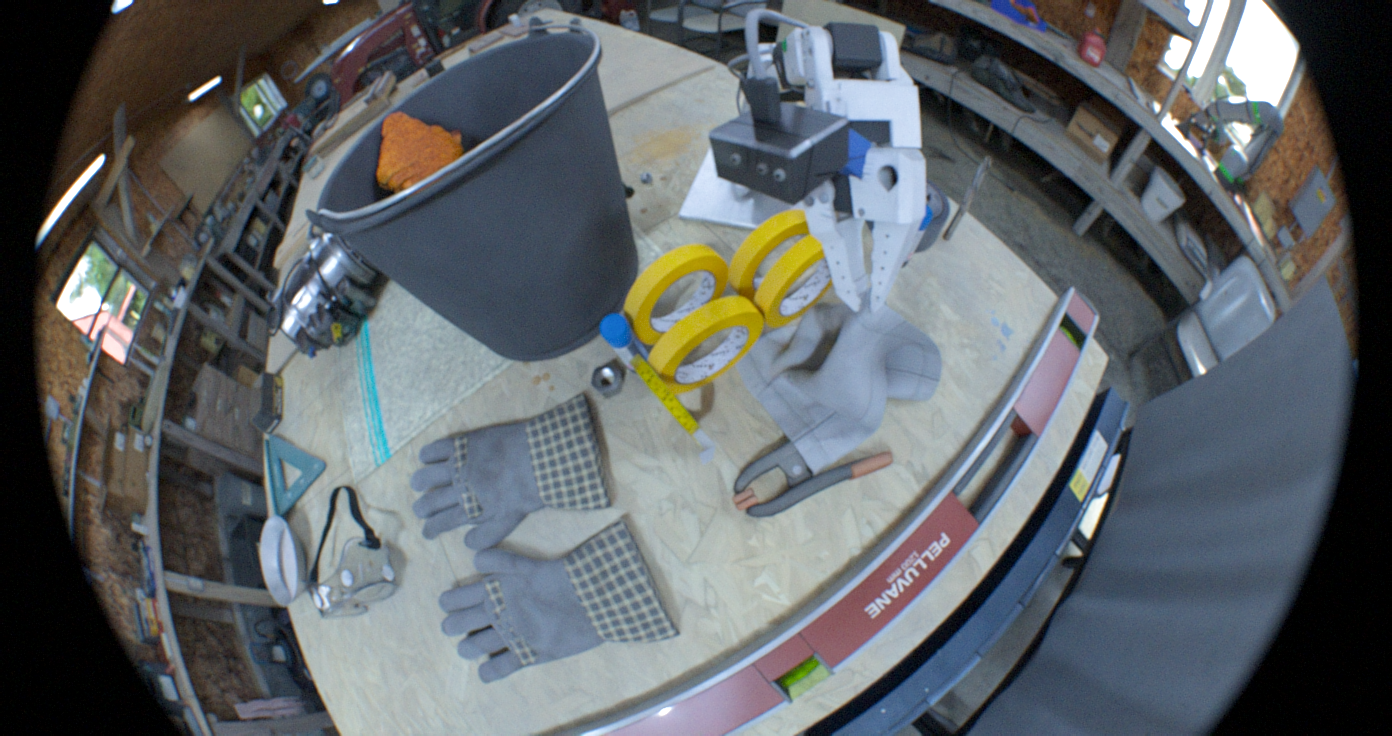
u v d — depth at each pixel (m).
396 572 0.294
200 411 0.849
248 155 2.473
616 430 0.375
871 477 0.324
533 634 0.250
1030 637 0.696
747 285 0.378
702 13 2.581
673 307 0.442
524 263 0.275
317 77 4.346
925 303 0.411
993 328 0.383
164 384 0.584
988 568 0.253
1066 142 1.371
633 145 0.618
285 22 2.351
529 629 0.253
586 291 0.357
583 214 0.295
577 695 0.233
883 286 0.205
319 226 0.174
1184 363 1.014
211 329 1.181
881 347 0.305
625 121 0.666
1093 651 0.175
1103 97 1.215
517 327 0.336
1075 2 1.039
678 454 0.357
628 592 0.273
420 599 0.280
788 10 2.298
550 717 0.217
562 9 2.996
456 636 0.260
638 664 0.253
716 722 0.198
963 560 0.264
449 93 0.334
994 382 0.350
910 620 0.245
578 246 0.309
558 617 0.261
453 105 0.347
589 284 0.354
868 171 0.175
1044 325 0.374
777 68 0.220
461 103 0.352
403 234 0.199
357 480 0.350
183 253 1.163
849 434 0.338
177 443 0.639
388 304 0.496
